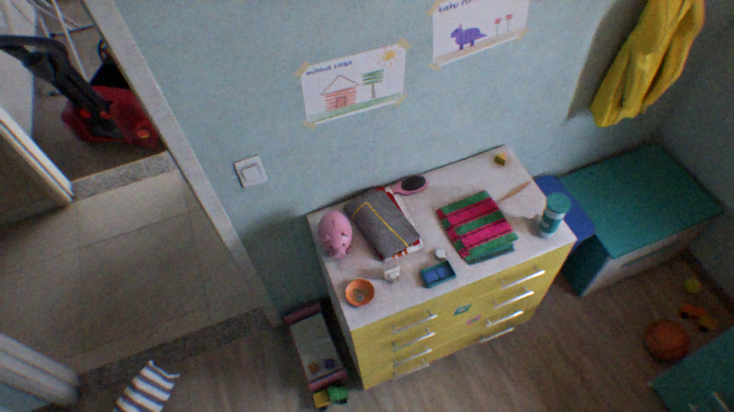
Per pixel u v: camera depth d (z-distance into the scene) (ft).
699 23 4.772
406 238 5.184
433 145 5.571
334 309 7.379
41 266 8.433
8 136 7.696
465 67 4.788
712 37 6.032
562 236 5.282
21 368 6.033
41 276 8.317
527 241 5.269
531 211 5.488
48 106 10.829
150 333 7.627
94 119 9.235
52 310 7.937
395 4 3.924
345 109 4.610
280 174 4.970
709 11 5.591
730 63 6.042
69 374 7.069
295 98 4.282
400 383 7.001
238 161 4.583
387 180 5.759
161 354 7.422
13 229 8.922
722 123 6.426
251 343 7.454
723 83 6.222
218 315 7.746
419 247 5.252
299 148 4.784
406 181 5.711
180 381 7.172
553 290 7.704
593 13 4.882
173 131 4.012
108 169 9.651
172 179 9.418
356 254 5.283
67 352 7.511
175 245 8.545
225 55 3.701
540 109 5.824
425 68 4.595
